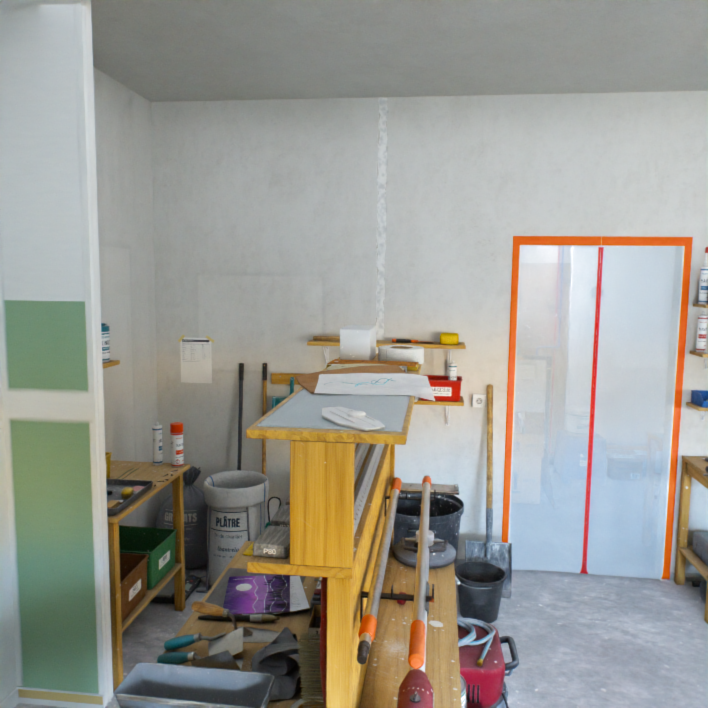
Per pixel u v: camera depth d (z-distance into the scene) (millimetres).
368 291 4130
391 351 2193
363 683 1707
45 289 2640
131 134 3915
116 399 3813
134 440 4055
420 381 1766
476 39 3012
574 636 3446
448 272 4059
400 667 1784
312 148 4073
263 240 4173
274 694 1675
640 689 3004
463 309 4073
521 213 3969
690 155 3822
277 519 1420
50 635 2810
